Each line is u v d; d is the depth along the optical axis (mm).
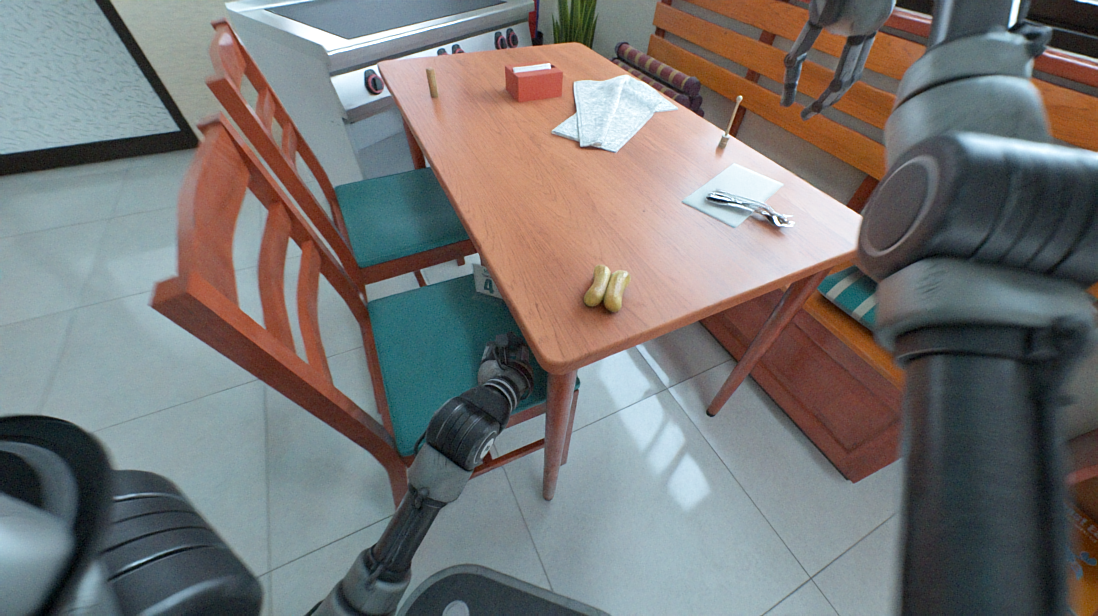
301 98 1514
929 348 233
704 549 1036
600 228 694
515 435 1216
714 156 891
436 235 1123
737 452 1214
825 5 456
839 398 1056
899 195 272
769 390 1269
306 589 941
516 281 598
